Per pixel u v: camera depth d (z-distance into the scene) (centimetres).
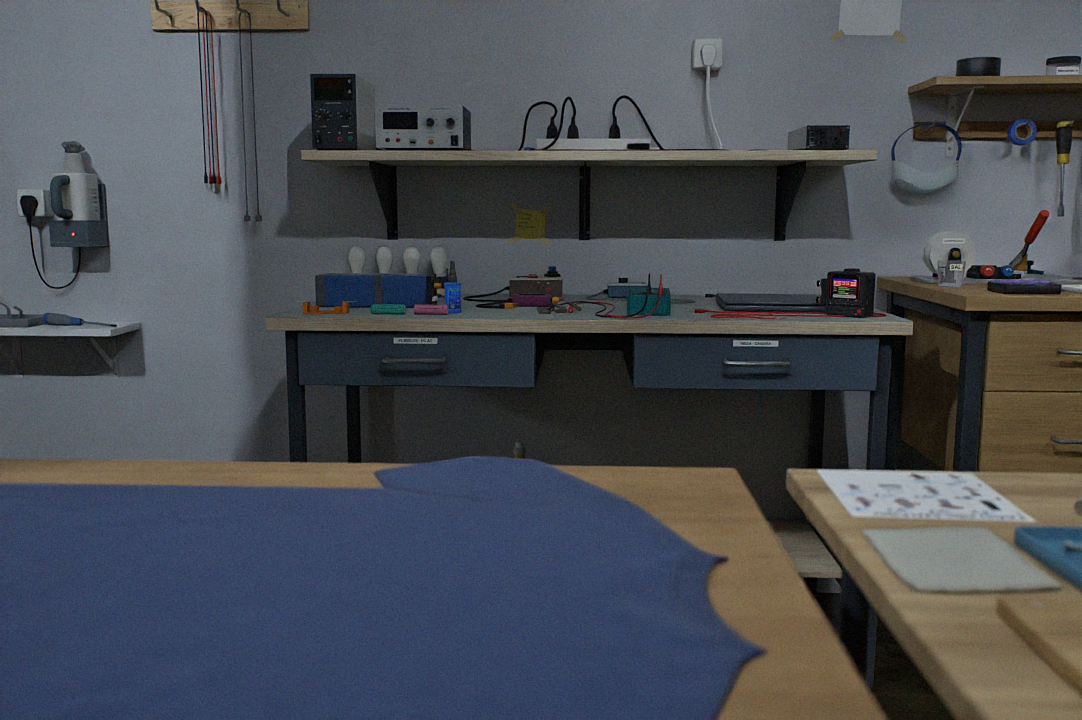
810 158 221.0
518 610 62.7
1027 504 87.4
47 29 253.7
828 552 237.3
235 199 258.0
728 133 250.1
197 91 254.3
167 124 255.9
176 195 258.5
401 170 255.0
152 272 261.8
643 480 94.6
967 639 59.8
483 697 51.5
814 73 247.1
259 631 59.5
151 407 267.3
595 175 253.1
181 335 264.0
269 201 257.7
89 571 69.4
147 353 265.1
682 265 255.5
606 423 262.5
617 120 250.8
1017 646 58.9
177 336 264.1
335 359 203.1
